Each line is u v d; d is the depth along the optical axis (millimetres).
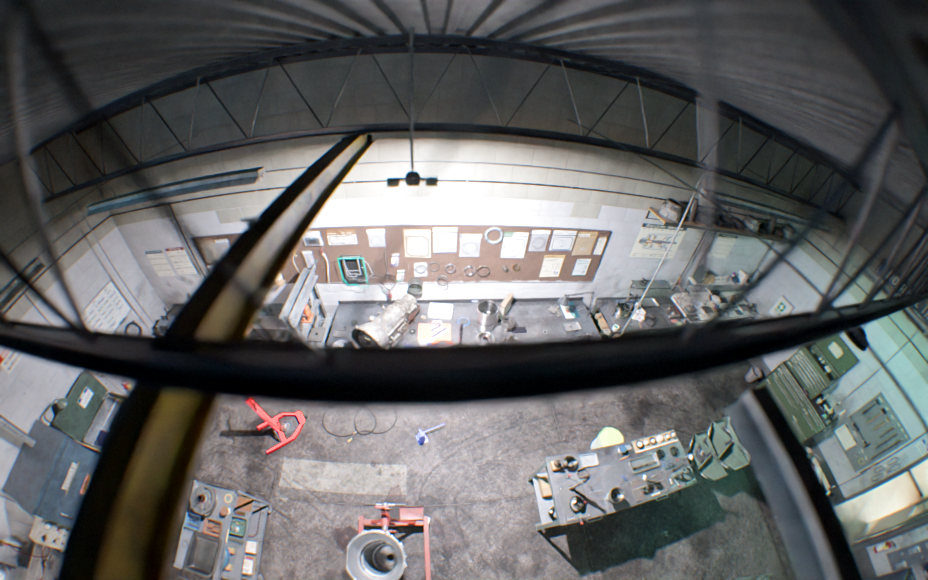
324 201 1259
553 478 2446
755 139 2681
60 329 325
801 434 2805
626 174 3084
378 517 2721
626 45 930
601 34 862
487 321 3677
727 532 2330
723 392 4089
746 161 2914
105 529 161
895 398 1519
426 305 4167
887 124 160
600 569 2289
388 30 1396
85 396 1859
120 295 2723
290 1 589
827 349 2853
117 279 2673
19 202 1016
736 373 4397
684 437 3519
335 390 406
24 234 1140
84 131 1645
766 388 642
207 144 2313
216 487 1984
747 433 598
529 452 3464
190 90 1888
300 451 3187
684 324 4146
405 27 1319
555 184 3141
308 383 409
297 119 2377
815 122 753
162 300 3635
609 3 562
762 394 627
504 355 451
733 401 3928
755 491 2667
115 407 2311
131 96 1170
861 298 2289
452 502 2941
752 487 2726
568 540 2590
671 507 2756
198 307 520
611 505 2206
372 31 1216
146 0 238
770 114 1172
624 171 3055
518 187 3141
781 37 269
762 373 4246
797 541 328
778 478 466
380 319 3385
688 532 2459
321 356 390
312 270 3303
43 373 1347
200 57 910
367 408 391
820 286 3070
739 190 3232
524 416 3867
